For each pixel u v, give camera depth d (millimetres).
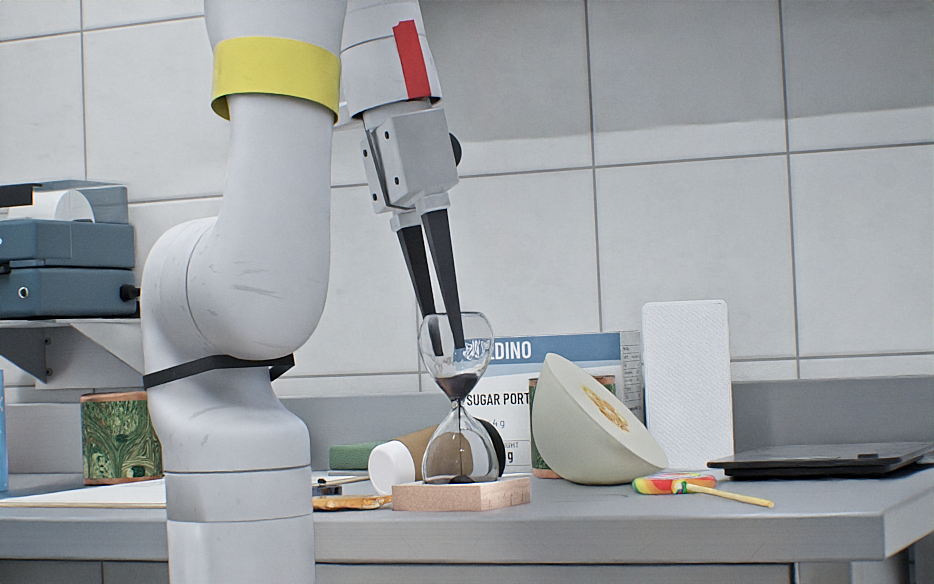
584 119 2074
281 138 1258
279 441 1258
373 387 2164
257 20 1264
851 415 1947
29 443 2312
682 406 1914
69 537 1660
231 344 1245
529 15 2097
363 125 1689
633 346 1989
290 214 1255
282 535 1256
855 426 1945
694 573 1483
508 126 2106
